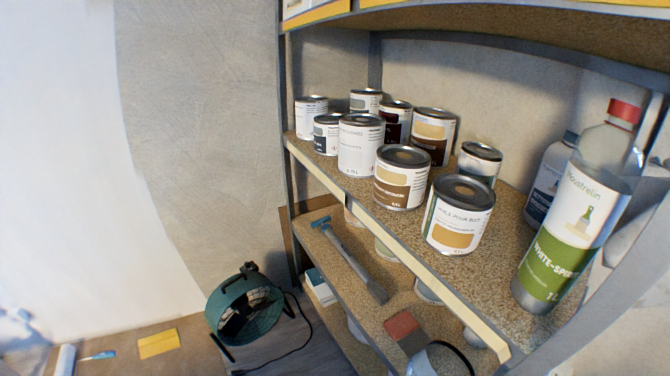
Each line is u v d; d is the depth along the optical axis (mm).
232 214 916
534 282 217
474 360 473
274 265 1149
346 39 805
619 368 260
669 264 67
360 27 699
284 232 1071
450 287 289
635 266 89
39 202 445
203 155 757
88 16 344
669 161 167
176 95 619
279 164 924
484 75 527
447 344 513
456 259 328
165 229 787
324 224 906
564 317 211
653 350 202
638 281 86
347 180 523
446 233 321
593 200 146
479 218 295
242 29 624
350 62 861
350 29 791
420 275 340
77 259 598
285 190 920
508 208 438
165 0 452
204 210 846
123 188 636
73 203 533
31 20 250
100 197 593
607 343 298
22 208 407
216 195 847
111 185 605
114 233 669
